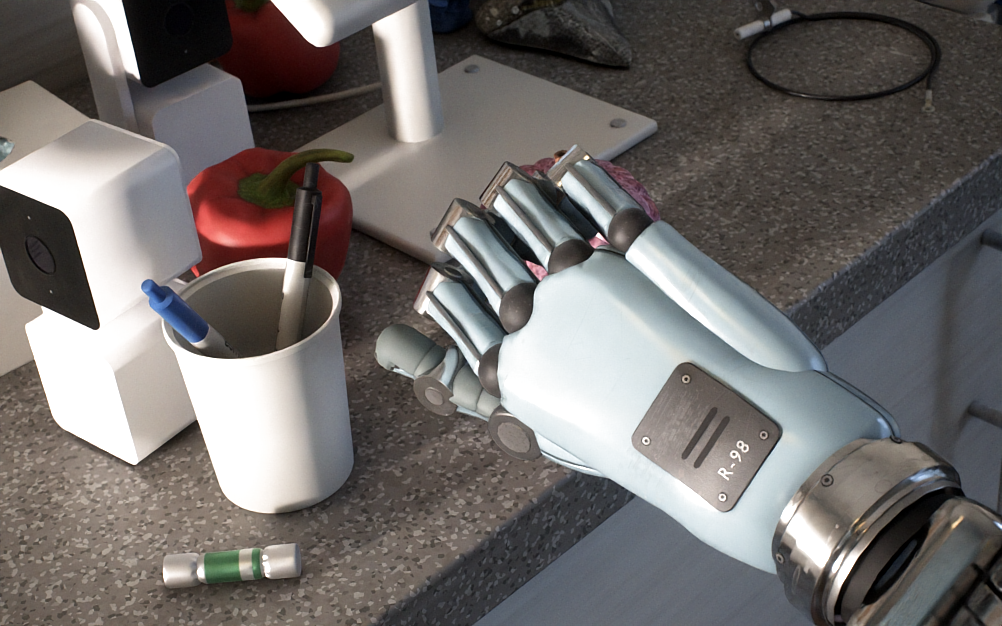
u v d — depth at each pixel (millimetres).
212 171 808
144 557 697
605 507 741
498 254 600
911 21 1024
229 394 671
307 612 662
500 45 1050
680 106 965
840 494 516
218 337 671
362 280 850
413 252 858
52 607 678
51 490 738
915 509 515
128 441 735
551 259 571
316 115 998
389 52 915
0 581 693
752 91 971
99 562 697
